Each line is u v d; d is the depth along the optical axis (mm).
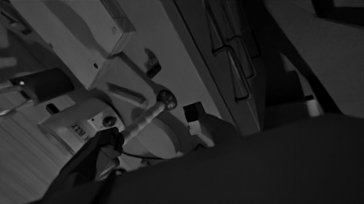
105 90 348
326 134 51
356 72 734
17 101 433
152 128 292
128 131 175
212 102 200
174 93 229
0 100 412
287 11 736
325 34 714
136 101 274
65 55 302
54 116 307
